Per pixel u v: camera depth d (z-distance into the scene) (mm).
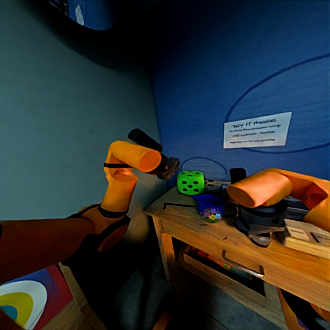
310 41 448
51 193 444
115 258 714
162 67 799
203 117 764
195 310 626
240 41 551
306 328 451
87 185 551
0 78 335
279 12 464
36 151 404
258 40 519
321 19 420
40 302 323
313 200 182
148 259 934
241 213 279
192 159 921
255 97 590
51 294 341
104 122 600
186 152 930
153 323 593
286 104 540
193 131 836
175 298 682
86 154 538
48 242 153
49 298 336
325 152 525
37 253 141
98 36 549
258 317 583
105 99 597
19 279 312
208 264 708
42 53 401
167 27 699
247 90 598
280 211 212
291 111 539
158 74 832
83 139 524
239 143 699
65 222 197
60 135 456
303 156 568
